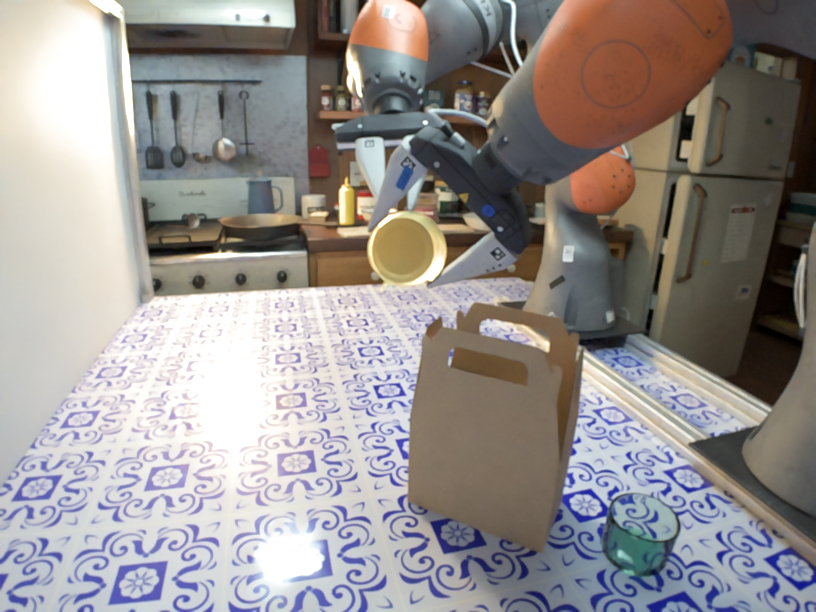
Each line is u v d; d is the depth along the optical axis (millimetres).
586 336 1093
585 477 683
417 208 1956
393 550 551
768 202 2081
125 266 1261
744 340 2374
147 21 1461
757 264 2209
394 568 525
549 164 397
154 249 1677
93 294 1022
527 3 865
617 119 344
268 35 1849
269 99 2053
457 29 777
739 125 1822
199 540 550
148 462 686
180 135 1994
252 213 1954
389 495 644
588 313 1113
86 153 1003
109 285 1128
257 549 543
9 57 664
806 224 2985
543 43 357
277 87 2046
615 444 762
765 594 470
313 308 1378
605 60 316
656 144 1983
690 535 566
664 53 297
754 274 2224
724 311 2216
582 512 613
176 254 1603
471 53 809
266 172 2154
